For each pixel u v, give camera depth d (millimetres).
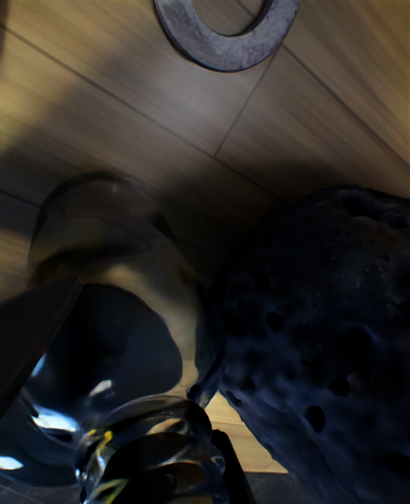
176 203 125
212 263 143
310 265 82
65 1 88
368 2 113
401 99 134
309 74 118
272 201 138
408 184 157
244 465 232
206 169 122
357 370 77
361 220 89
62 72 95
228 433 207
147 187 118
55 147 103
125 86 101
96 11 91
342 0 110
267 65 112
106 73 98
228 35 104
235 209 134
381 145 142
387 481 70
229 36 101
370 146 140
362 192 106
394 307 75
